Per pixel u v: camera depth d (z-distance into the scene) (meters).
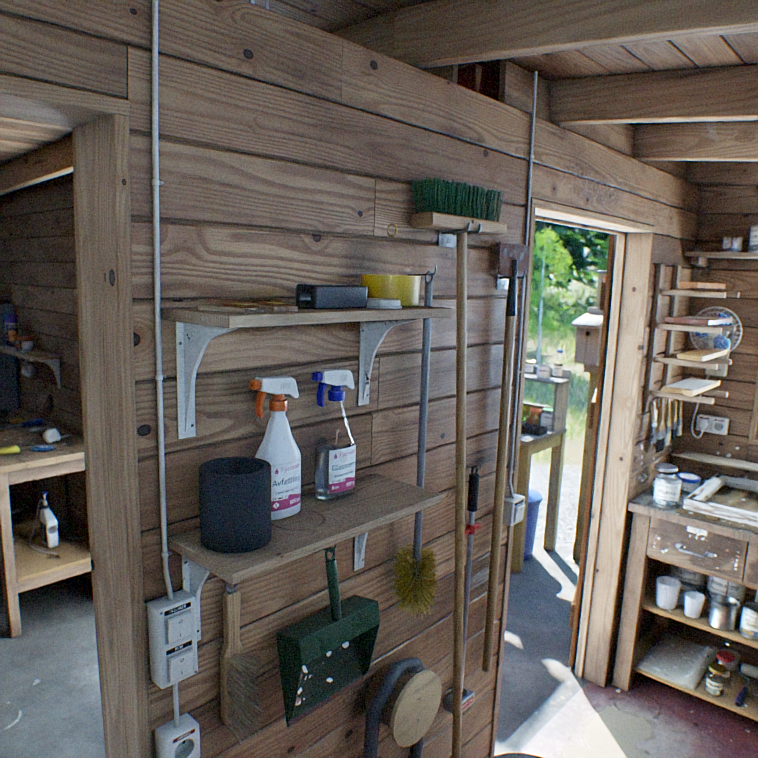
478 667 1.943
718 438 2.956
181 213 1.008
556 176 1.877
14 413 3.936
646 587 2.924
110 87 0.896
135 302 0.983
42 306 3.691
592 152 2.031
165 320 1.014
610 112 1.740
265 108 1.095
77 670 2.825
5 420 3.751
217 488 0.991
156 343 1.000
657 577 3.026
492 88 1.777
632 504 2.676
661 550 2.640
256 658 1.167
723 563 2.475
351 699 1.495
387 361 1.425
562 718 2.619
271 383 1.117
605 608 2.789
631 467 2.665
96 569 1.107
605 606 2.788
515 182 1.713
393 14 1.393
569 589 3.747
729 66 1.528
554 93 1.843
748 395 2.849
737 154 2.106
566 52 1.576
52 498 3.902
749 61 1.474
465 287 1.500
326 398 1.302
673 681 2.706
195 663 1.096
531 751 2.426
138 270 0.968
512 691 2.794
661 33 1.032
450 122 1.476
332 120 1.211
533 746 2.453
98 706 2.594
